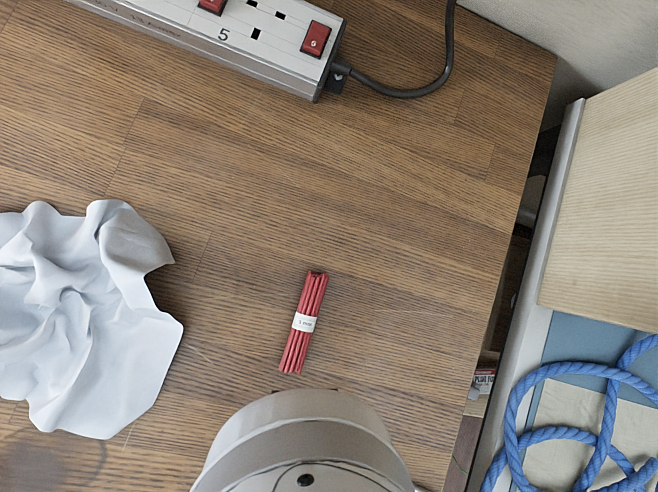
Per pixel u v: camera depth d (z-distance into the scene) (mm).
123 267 278
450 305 399
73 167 320
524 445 394
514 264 692
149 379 315
